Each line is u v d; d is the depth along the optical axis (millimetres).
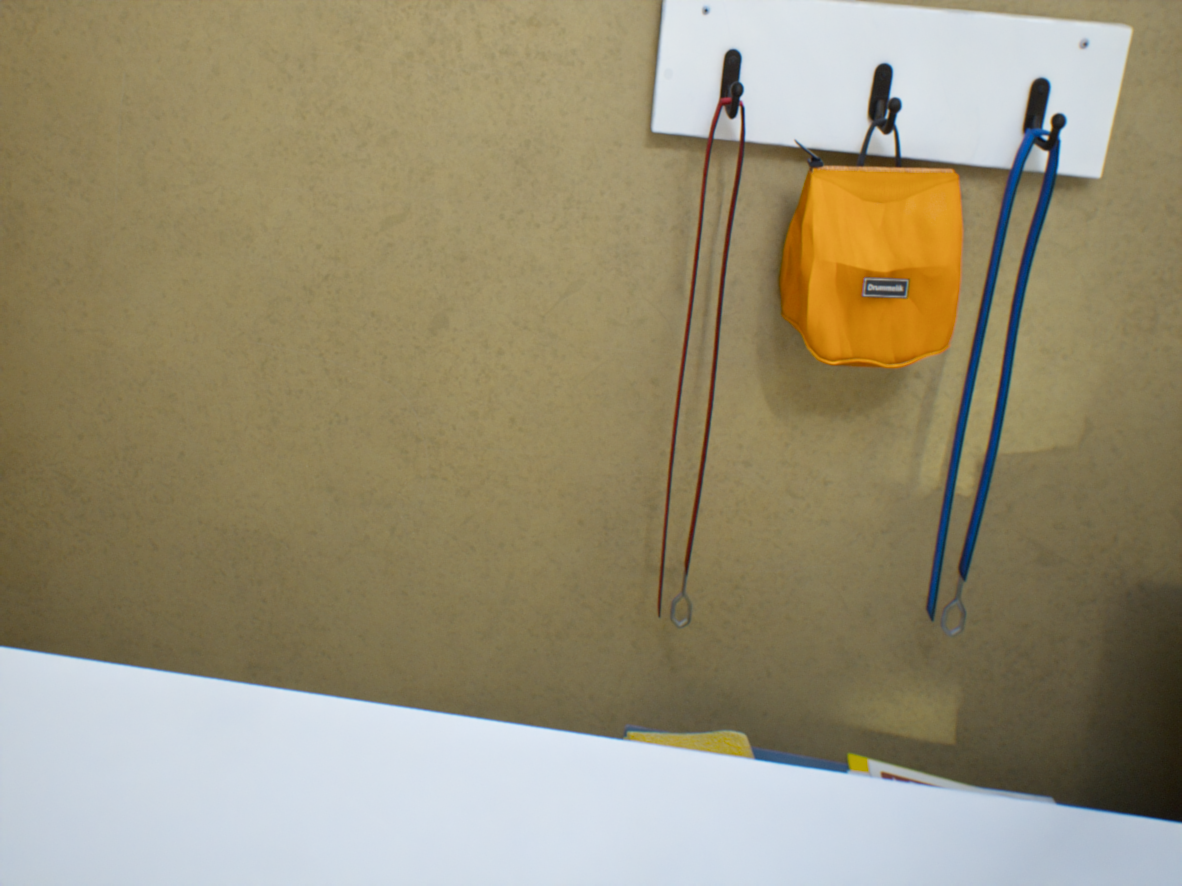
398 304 1042
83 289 1094
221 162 1031
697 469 1038
